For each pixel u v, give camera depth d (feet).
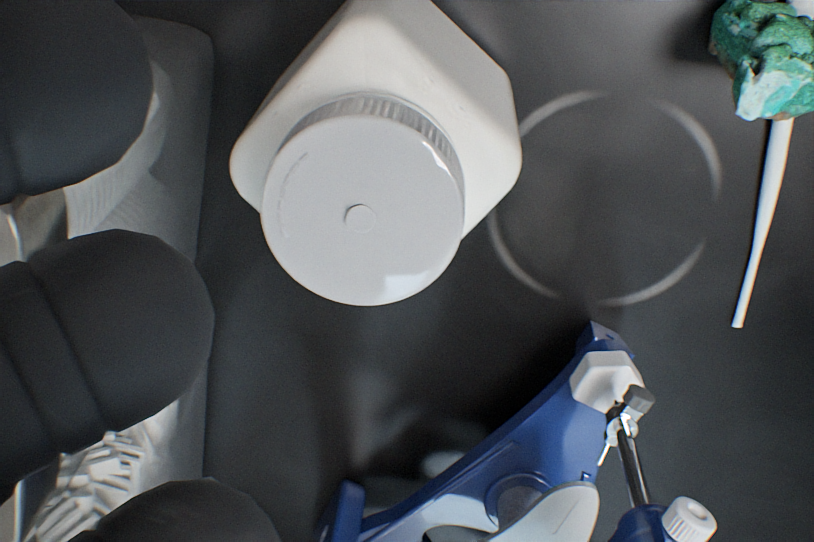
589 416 1.242
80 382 0.291
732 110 1.167
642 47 1.141
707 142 1.184
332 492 1.436
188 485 0.311
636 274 1.264
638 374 1.202
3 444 0.285
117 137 0.272
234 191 1.244
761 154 1.188
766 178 1.183
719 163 1.196
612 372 1.168
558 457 1.271
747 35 1.025
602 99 1.170
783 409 1.338
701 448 1.371
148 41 1.168
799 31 0.980
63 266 0.298
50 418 0.289
